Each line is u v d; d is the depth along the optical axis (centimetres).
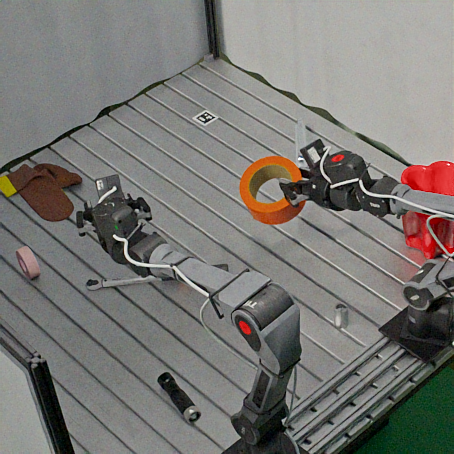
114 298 229.8
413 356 217.8
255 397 179.8
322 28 261.7
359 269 236.0
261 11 274.0
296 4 261.7
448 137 247.7
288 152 265.5
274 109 279.7
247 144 267.9
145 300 229.4
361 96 263.6
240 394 210.9
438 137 251.9
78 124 273.7
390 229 245.2
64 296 230.2
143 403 209.1
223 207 250.9
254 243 242.1
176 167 261.6
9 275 234.8
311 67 271.5
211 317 225.8
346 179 204.6
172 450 201.1
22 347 132.8
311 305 228.2
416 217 232.1
